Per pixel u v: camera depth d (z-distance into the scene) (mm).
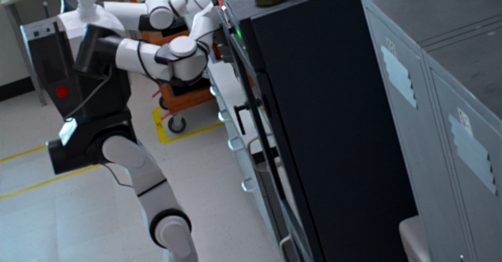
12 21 7019
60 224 5546
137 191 3741
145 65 3299
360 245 2909
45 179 6117
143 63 3299
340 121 2793
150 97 6826
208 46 3352
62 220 5582
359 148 2825
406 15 1580
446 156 1521
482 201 1403
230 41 3224
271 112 2755
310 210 2860
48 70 3500
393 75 1679
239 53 2992
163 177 3745
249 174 4631
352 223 2885
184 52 3263
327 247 2893
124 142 3646
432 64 1423
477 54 1385
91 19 3544
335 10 2705
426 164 1672
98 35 3357
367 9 1720
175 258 3802
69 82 3530
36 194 5964
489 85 1294
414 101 1603
